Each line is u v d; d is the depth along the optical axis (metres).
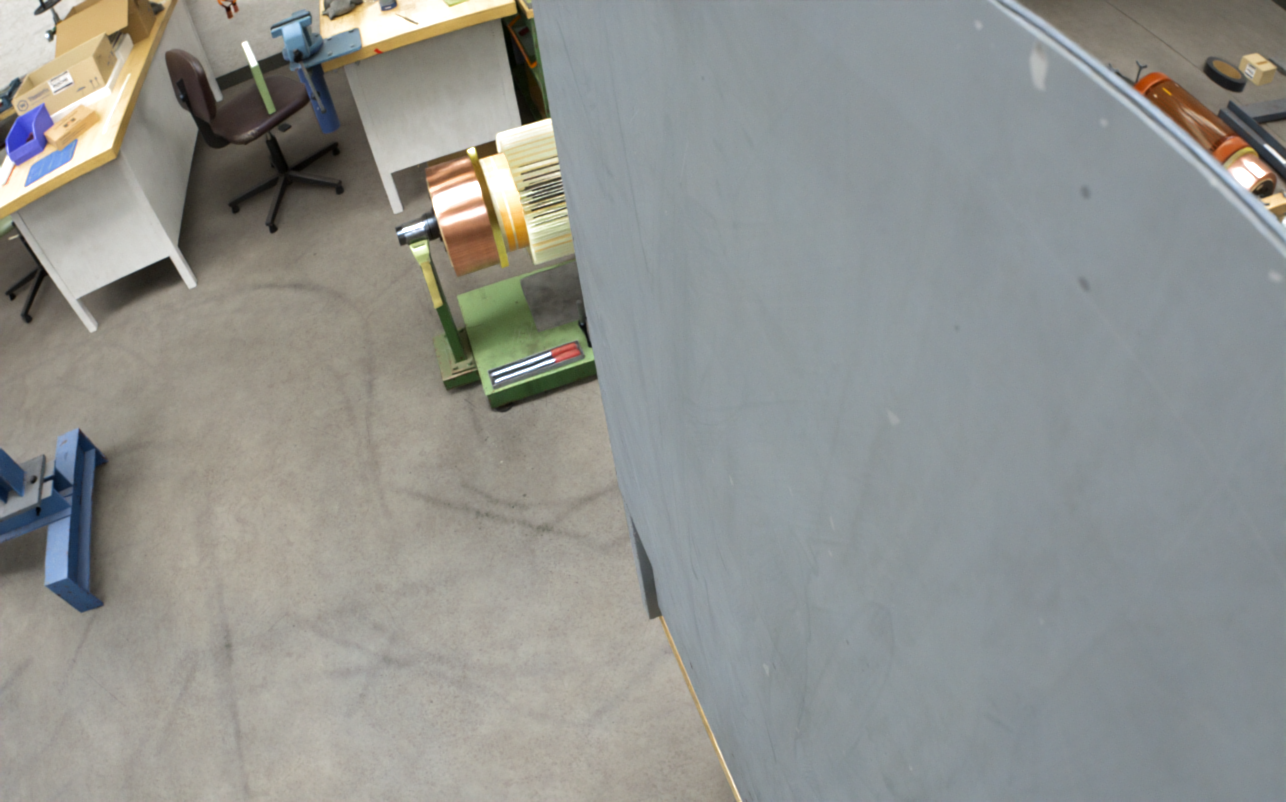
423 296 2.818
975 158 0.117
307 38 2.270
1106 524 0.112
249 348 2.739
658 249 0.349
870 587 0.228
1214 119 2.478
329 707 1.926
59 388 2.717
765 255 0.226
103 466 2.456
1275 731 0.078
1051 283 0.109
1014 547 0.142
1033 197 0.107
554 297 2.599
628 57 0.289
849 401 0.202
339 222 3.133
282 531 2.264
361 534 2.246
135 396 2.648
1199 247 0.078
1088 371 0.107
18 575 2.184
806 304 0.209
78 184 2.396
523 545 2.200
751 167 0.212
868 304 0.174
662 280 0.362
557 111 0.483
